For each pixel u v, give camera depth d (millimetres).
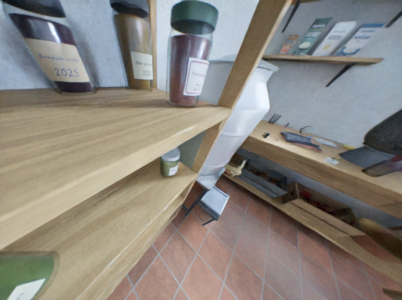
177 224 960
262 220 1057
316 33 691
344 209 913
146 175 374
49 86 222
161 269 736
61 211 58
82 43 222
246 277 742
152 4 228
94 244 222
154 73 321
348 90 763
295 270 792
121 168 74
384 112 709
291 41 775
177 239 875
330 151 745
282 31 831
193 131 133
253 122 361
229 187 1334
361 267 839
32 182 52
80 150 74
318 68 805
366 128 785
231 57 306
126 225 253
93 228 242
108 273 378
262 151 848
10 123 93
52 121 103
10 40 167
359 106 763
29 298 148
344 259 870
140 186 338
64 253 207
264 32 141
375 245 738
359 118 785
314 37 703
